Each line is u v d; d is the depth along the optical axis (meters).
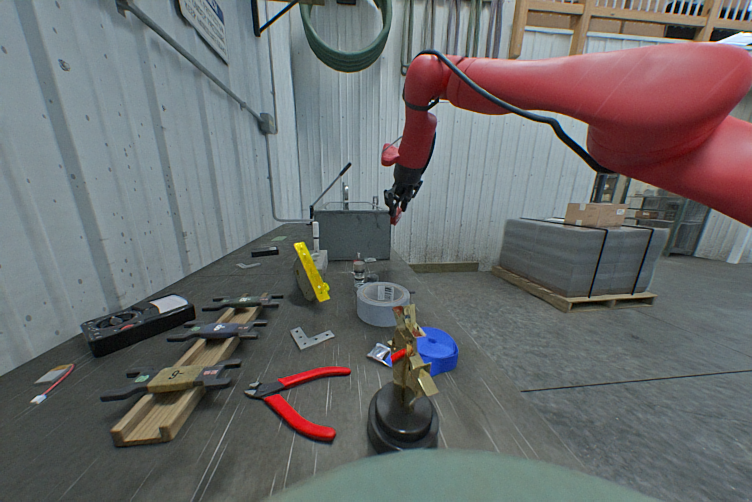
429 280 2.787
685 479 0.860
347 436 0.228
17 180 0.342
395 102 2.504
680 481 0.854
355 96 2.448
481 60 0.326
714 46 0.178
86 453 0.212
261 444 0.220
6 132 0.332
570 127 2.767
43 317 0.372
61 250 0.397
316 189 2.643
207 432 0.231
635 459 0.924
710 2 2.517
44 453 0.211
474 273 3.038
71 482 0.191
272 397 0.260
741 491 0.827
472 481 0.062
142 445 0.219
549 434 0.231
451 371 0.311
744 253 3.552
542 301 2.266
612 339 1.683
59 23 0.400
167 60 0.642
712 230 3.767
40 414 0.248
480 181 2.825
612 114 0.212
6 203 0.333
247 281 0.617
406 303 0.425
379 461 0.066
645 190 4.256
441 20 2.357
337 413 0.251
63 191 0.401
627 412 1.122
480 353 0.347
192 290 0.559
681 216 3.732
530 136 2.747
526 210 2.986
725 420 1.086
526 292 2.468
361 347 0.358
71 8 0.417
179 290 0.559
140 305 0.415
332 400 0.267
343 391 0.279
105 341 0.333
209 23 0.822
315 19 2.229
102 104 0.466
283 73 1.937
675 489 0.831
